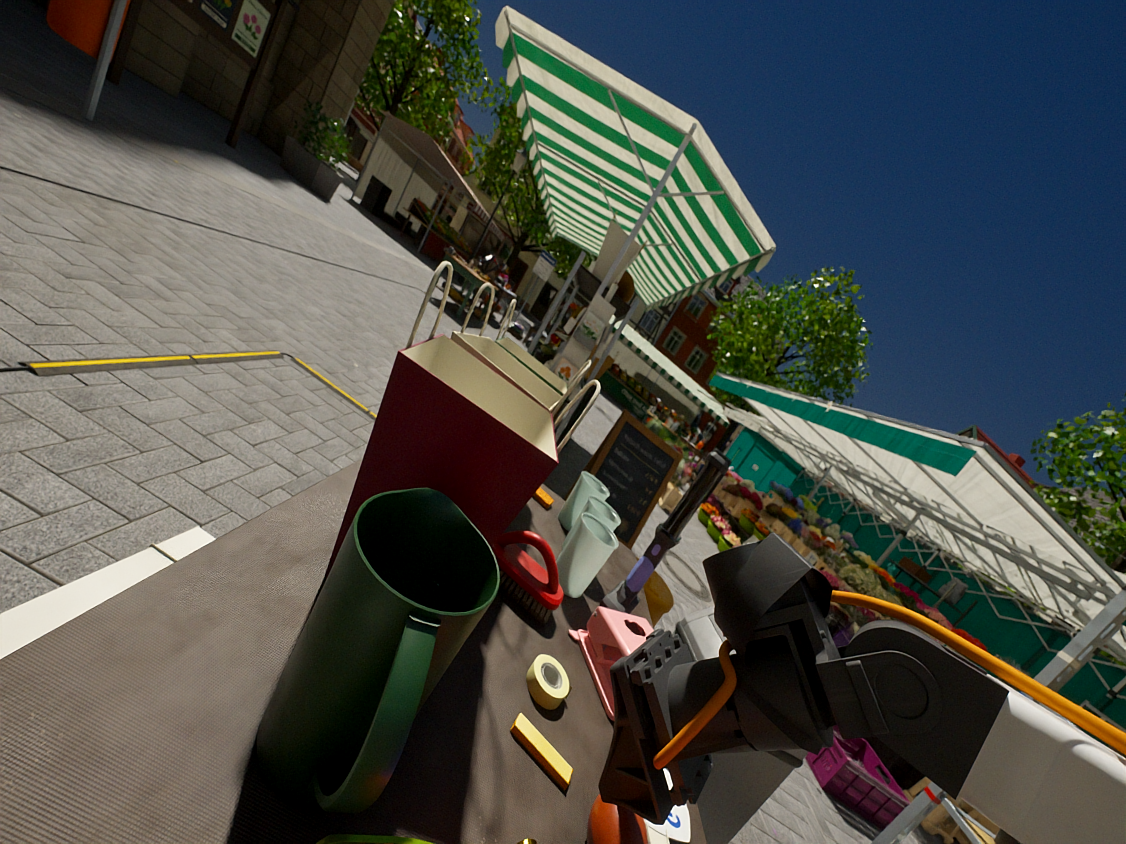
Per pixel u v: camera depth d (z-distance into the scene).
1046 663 5.749
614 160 2.965
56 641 0.258
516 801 0.367
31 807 0.206
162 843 0.223
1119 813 0.173
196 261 2.581
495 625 0.529
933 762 0.205
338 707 0.248
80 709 0.242
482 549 0.329
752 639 0.283
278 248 3.864
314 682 0.249
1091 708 5.020
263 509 1.440
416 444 0.373
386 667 0.242
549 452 0.435
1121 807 0.173
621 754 0.330
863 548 9.303
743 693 0.271
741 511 6.873
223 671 0.302
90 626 0.274
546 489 1.047
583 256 2.339
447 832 0.314
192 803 0.241
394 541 0.326
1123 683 5.016
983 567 6.939
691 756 0.282
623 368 19.300
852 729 0.222
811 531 6.026
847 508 10.184
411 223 14.748
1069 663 1.144
